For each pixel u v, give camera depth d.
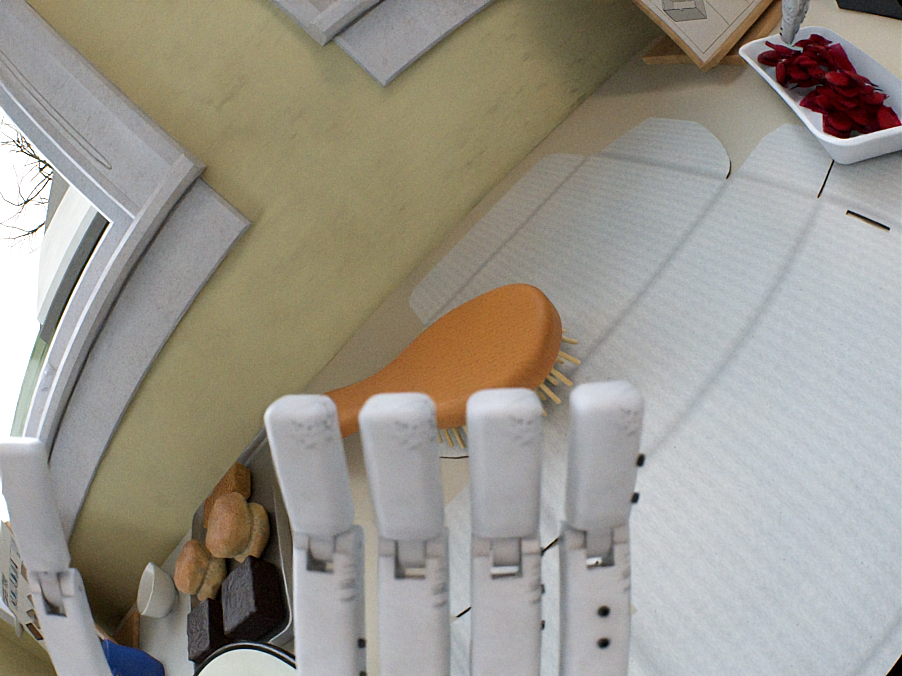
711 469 0.151
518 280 0.322
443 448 0.271
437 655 0.071
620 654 0.066
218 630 0.274
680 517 0.148
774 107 0.227
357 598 0.081
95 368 0.360
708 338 0.187
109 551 0.463
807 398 0.132
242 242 0.394
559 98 0.444
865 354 0.115
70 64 0.220
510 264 0.342
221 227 0.366
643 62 0.410
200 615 0.286
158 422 0.428
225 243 0.374
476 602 0.076
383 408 0.077
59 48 0.203
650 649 0.119
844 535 0.088
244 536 0.319
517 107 0.434
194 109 0.320
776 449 0.132
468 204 0.463
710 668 0.095
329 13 0.292
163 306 0.371
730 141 0.247
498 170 0.458
